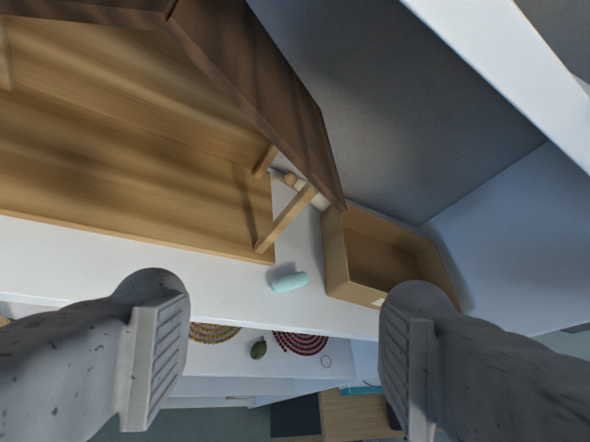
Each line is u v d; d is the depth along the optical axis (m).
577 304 0.386
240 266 0.335
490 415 0.061
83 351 0.067
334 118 0.409
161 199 0.317
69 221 0.253
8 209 0.234
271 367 0.590
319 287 0.383
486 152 0.481
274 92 0.227
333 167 0.296
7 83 0.285
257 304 0.319
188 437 0.984
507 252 0.478
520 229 0.470
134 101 0.331
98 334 0.075
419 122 0.424
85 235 0.263
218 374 0.530
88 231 0.265
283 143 0.201
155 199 0.313
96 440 0.864
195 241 0.310
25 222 0.244
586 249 0.393
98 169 0.297
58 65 0.293
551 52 0.097
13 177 0.249
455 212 0.580
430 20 0.087
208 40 0.160
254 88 0.191
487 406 0.062
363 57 0.345
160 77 0.312
